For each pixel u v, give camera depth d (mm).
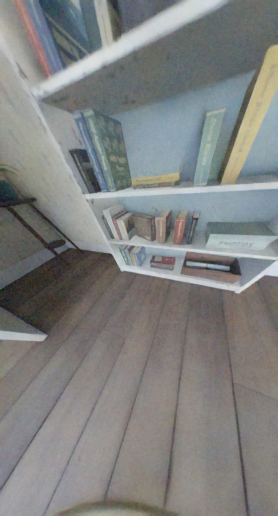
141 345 603
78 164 465
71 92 323
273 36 239
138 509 307
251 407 419
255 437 373
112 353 587
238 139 298
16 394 504
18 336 543
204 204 637
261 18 206
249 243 531
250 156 450
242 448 361
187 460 354
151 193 443
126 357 569
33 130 617
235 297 765
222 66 298
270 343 558
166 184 453
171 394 462
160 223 570
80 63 263
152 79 312
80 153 442
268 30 226
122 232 706
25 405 476
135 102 403
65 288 979
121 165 505
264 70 224
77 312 790
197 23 202
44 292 966
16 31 281
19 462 378
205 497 313
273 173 467
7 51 279
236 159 327
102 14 233
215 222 641
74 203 938
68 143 435
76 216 1055
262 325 621
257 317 655
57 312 805
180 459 357
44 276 1135
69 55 298
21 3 245
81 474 353
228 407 424
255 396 438
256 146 427
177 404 441
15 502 331
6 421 448
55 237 1401
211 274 755
